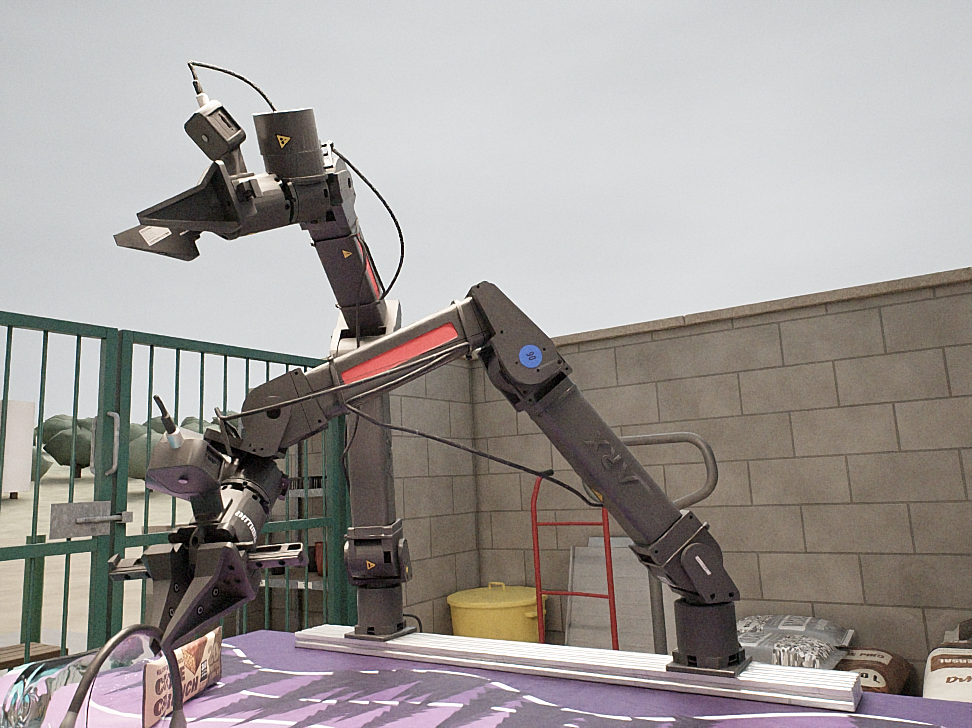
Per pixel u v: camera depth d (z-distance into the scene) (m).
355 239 0.887
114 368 2.482
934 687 1.851
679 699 0.703
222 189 0.656
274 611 4.781
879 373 2.974
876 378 2.978
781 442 3.153
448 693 0.761
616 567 3.427
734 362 3.306
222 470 0.605
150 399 2.591
